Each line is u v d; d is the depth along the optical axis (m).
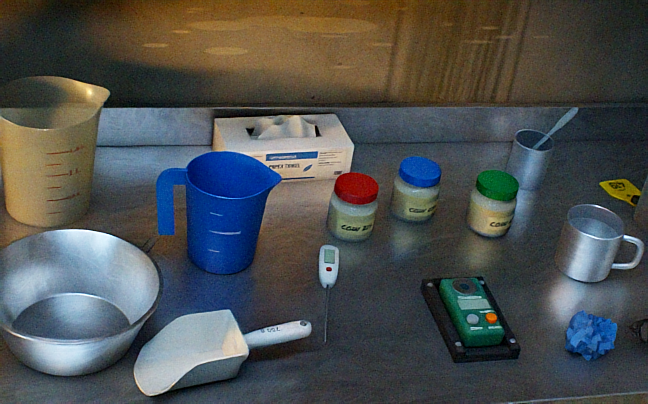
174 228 1.501
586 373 1.428
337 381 1.354
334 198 1.600
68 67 1.641
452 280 1.494
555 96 1.883
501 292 1.546
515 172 1.770
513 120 1.872
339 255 1.566
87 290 1.416
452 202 1.718
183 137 1.740
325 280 1.494
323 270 1.512
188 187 1.436
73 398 1.272
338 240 1.595
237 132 1.689
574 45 1.830
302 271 1.524
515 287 1.559
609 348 1.441
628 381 1.426
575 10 1.790
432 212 1.657
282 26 1.684
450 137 1.863
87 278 1.412
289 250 1.560
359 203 1.560
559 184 1.805
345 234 1.588
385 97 1.804
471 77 1.820
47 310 1.384
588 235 1.544
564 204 1.757
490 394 1.371
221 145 1.680
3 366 1.299
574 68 1.858
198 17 1.643
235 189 1.528
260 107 1.742
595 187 1.812
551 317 1.514
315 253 1.562
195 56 1.680
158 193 1.462
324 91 1.770
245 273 1.504
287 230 1.599
